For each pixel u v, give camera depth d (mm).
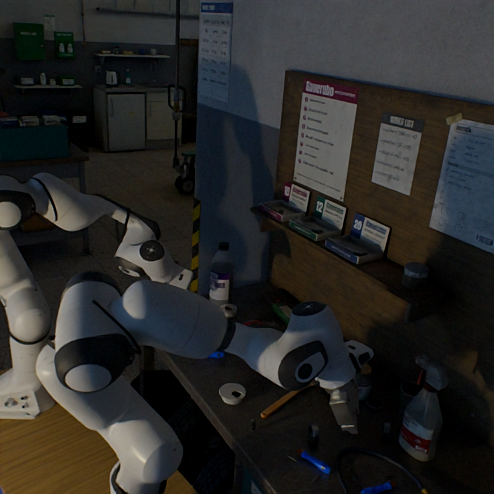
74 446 1472
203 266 2756
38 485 1344
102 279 899
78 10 7310
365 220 1627
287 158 1937
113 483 1089
